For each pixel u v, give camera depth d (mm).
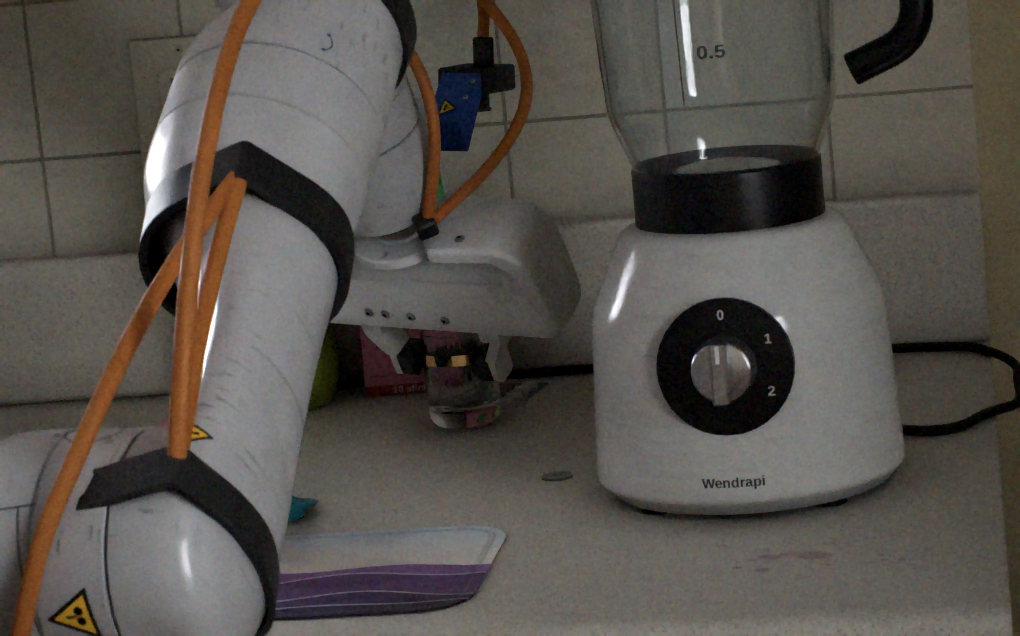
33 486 1100
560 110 2022
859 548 1511
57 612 1092
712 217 1584
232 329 1142
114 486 1086
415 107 1758
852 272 1597
